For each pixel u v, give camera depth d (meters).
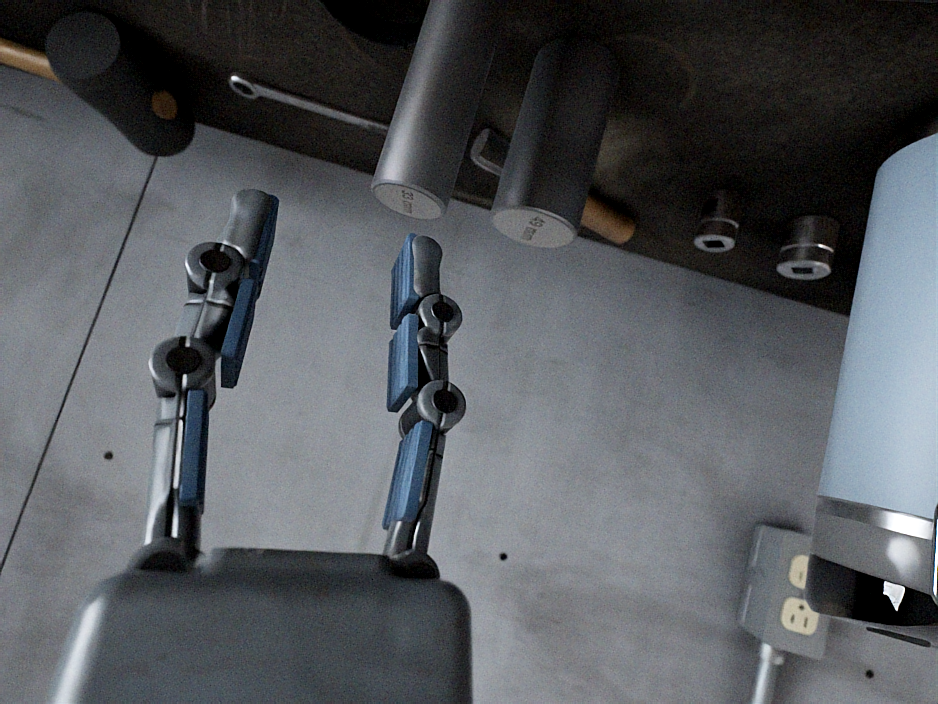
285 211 0.513
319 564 0.108
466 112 0.209
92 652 0.085
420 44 0.210
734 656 0.499
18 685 0.452
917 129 0.249
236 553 0.104
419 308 0.163
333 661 0.097
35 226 0.494
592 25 0.258
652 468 0.512
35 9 0.379
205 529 0.477
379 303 0.510
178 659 0.088
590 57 0.265
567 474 0.506
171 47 0.379
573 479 0.506
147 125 0.408
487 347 0.513
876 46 0.227
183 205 0.506
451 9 0.206
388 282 0.513
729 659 0.498
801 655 0.503
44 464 0.473
